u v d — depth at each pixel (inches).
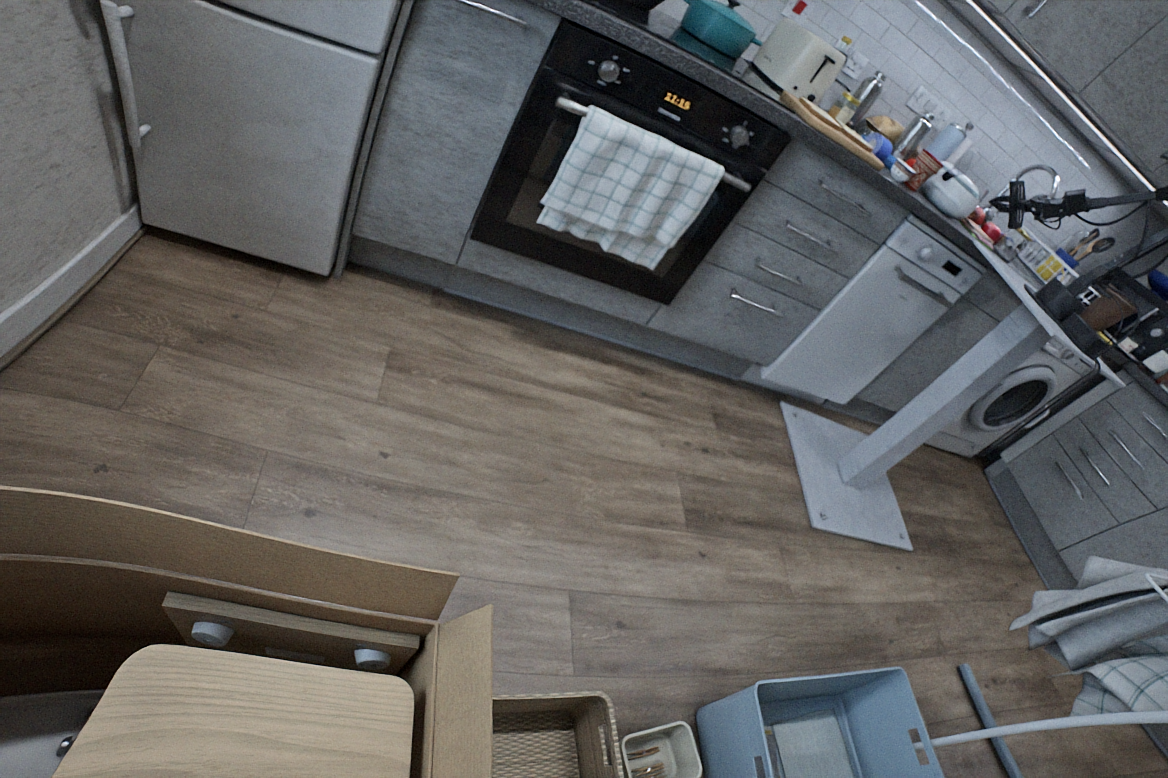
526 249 54.73
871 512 72.10
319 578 21.69
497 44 41.15
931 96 67.24
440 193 51.00
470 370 56.83
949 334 71.74
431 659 24.24
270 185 44.99
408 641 25.64
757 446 70.74
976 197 55.68
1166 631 67.92
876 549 67.95
